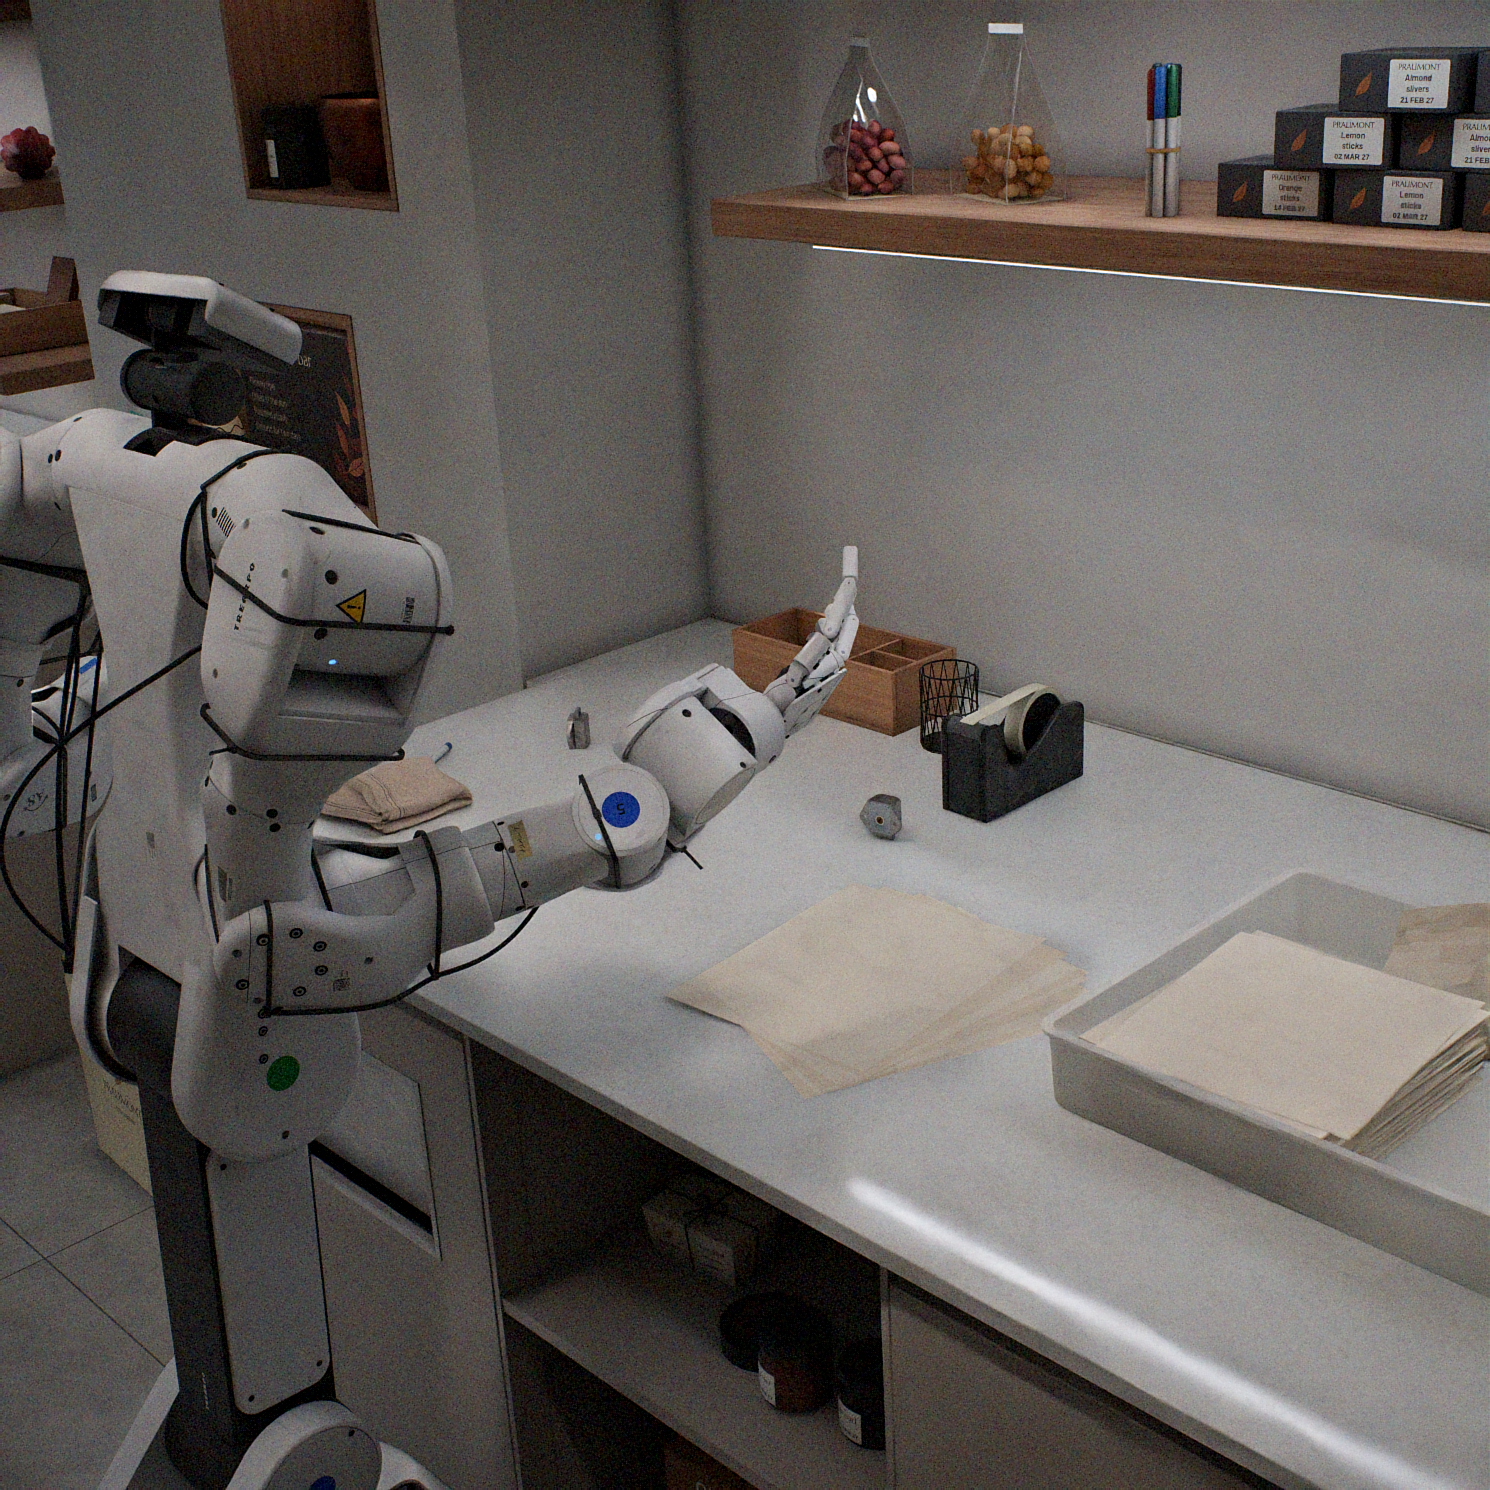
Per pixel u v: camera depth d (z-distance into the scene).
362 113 2.695
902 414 2.600
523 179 2.581
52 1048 3.714
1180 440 2.299
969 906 2.056
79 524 1.564
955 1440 1.561
